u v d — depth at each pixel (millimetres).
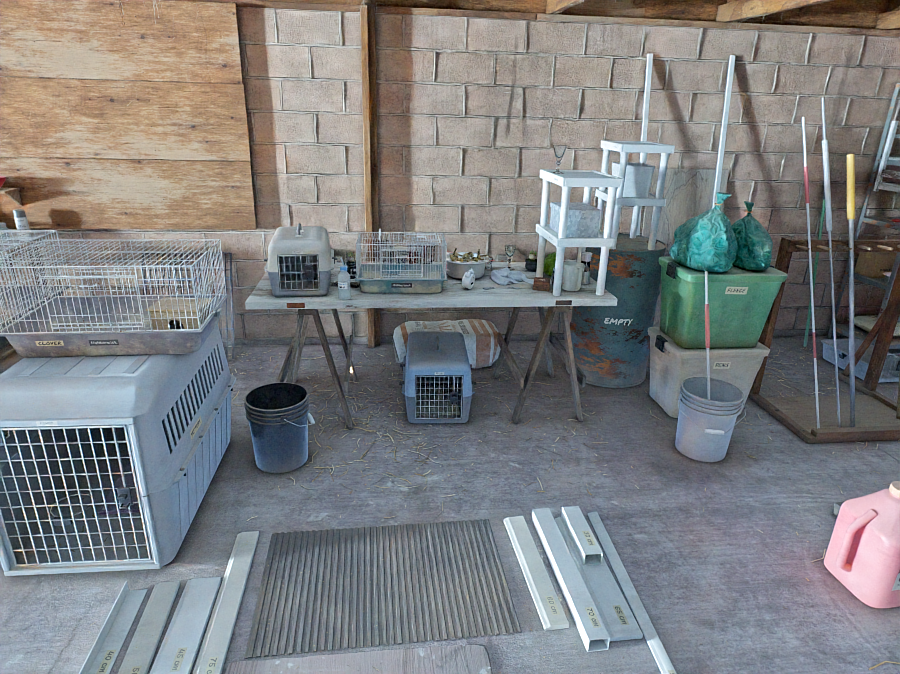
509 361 3648
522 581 2318
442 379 3960
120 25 3596
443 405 3396
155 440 2154
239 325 4408
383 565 2370
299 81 3865
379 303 3055
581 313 3935
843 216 4632
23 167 3817
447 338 3703
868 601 2238
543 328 3309
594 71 4044
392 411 3575
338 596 2221
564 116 4128
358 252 3228
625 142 3826
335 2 3821
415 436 3312
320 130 3985
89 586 2237
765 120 4294
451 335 3753
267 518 2628
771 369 4314
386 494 2812
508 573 2356
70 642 2006
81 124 3765
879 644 2084
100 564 2282
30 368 2259
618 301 3745
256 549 2445
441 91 3983
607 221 3099
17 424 2025
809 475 3054
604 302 3192
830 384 4099
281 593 2227
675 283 3427
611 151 4251
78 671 1906
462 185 4221
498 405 3682
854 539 2277
